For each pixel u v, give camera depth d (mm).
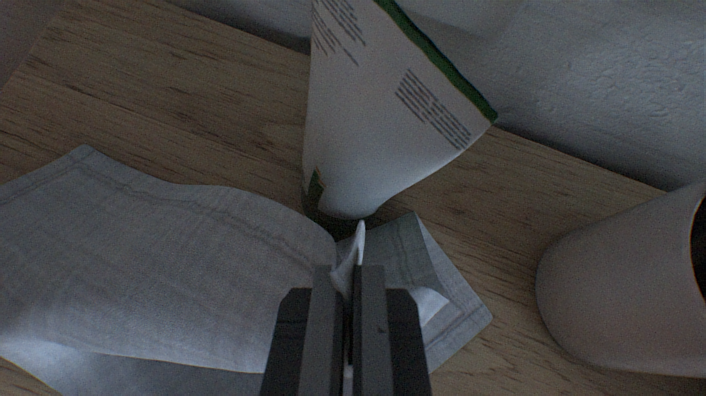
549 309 219
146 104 233
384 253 190
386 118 128
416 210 237
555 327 218
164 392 191
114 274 149
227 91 241
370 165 144
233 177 228
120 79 234
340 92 136
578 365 225
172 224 153
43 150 218
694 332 145
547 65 229
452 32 229
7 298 161
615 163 287
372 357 79
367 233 207
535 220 245
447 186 244
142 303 143
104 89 232
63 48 235
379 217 233
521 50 225
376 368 77
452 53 243
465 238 236
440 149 121
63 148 220
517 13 195
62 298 151
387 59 115
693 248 212
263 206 136
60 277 156
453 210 240
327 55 133
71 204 191
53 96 227
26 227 183
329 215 192
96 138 224
